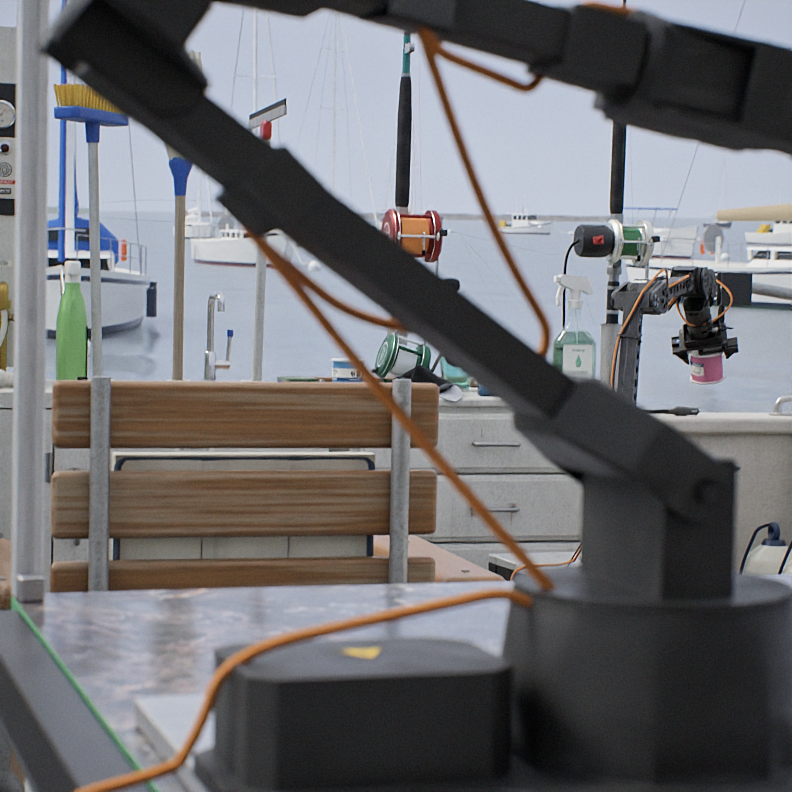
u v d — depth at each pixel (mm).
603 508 888
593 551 898
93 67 770
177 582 2223
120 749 975
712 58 856
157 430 2207
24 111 1381
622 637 818
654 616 816
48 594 1420
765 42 855
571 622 829
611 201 4916
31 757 1065
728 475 836
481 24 818
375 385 843
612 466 821
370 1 803
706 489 825
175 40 752
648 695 814
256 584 2246
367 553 2302
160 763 928
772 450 5002
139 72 773
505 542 851
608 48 832
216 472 2230
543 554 3966
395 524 2262
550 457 890
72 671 1142
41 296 1392
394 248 812
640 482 817
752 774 826
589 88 857
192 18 753
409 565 2290
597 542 894
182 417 2213
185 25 753
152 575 2215
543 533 4365
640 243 4811
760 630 829
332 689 793
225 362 4407
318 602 1409
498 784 809
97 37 767
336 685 793
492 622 1340
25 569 1401
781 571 4444
